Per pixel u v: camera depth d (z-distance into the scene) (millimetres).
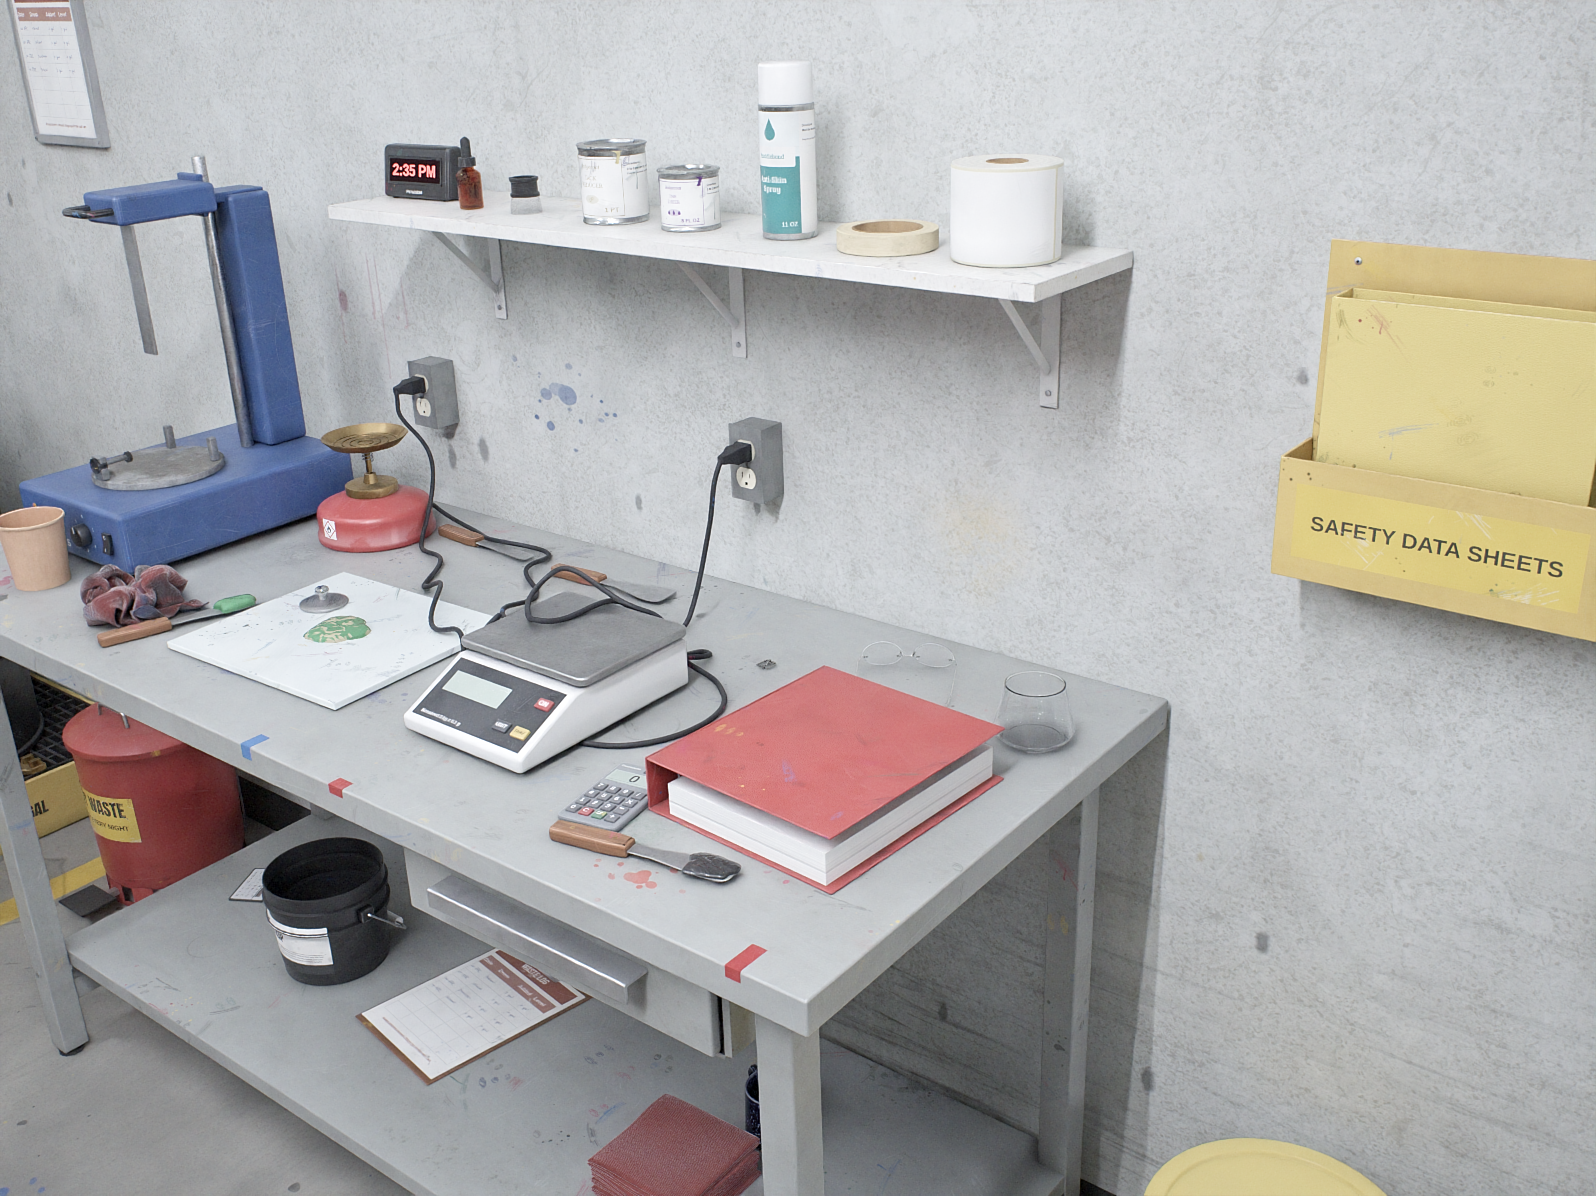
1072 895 1952
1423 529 1545
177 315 2995
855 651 2038
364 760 1801
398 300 2565
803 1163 1541
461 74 2304
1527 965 1721
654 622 1925
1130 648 1907
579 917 1535
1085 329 1805
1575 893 1661
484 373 2490
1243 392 1711
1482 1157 1833
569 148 2218
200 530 2407
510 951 1718
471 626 2123
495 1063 2370
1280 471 1619
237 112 2671
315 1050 2411
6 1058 2728
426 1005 2497
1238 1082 2018
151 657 2089
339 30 2440
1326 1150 1967
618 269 2235
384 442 2456
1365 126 1543
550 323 2358
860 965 1426
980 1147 2173
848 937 1450
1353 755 1769
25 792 2553
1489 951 1743
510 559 2388
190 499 2382
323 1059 2391
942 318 1921
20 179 3196
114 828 3075
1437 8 1469
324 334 2722
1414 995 1819
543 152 2252
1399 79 1509
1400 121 1521
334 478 2584
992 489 1957
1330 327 1556
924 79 1830
